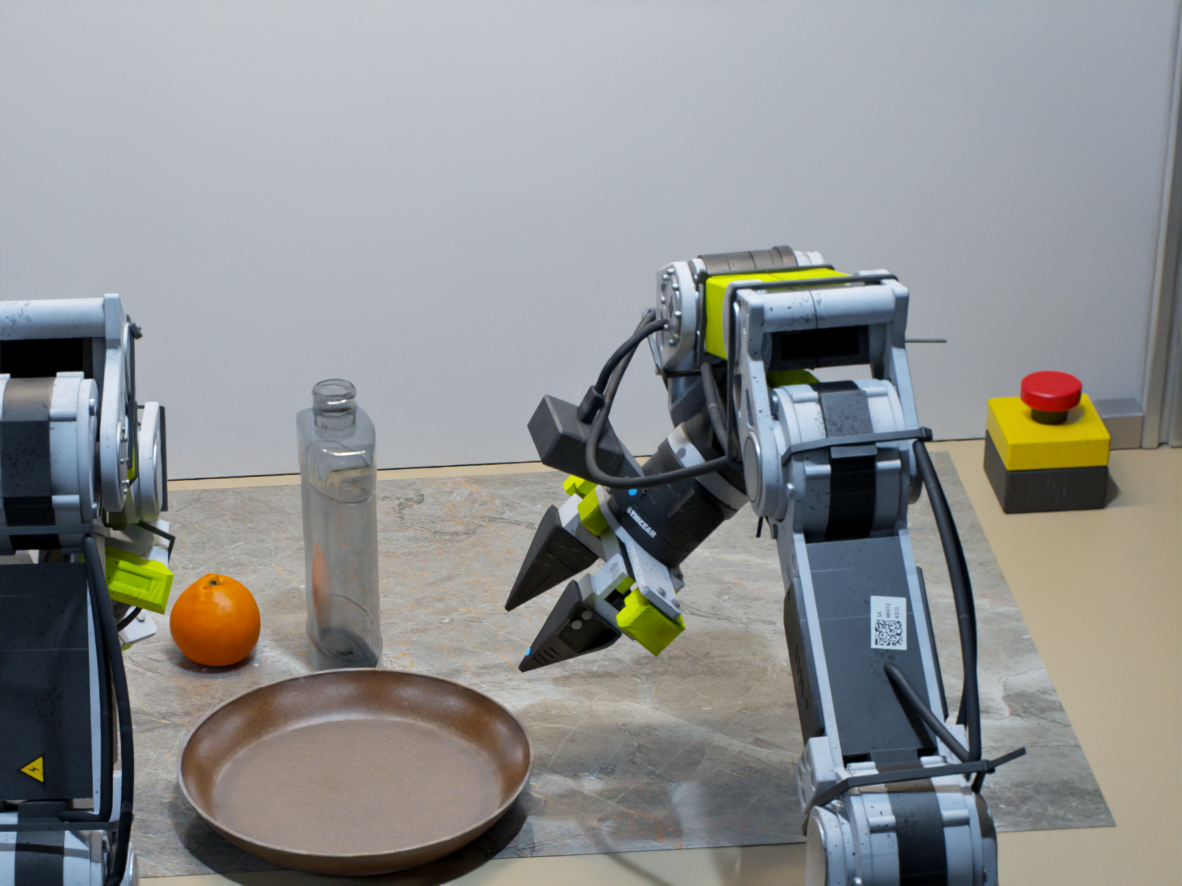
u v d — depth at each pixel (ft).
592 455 5.684
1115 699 6.423
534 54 6.913
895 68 6.968
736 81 6.966
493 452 7.386
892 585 5.072
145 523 5.681
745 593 6.837
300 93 6.931
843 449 5.038
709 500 5.835
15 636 4.879
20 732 4.881
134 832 6.118
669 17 6.886
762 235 7.148
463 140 7.003
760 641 6.661
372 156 7.011
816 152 7.056
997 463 7.141
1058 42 6.957
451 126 6.985
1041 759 6.237
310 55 6.890
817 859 4.929
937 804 4.843
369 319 7.204
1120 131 7.066
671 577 5.898
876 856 4.818
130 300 7.154
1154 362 7.242
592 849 6.018
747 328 5.136
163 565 5.664
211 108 6.939
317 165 7.016
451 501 7.242
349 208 7.069
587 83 6.951
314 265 7.133
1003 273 7.223
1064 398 7.022
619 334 7.252
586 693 6.504
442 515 7.186
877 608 5.056
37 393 4.828
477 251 7.135
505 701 6.488
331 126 6.972
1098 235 7.188
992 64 6.975
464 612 6.805
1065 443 7.024
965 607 4.924
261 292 7.159
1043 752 6.259
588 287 7.191
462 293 7.184
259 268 7.130
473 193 7.066
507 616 6.785
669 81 6.958
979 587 6.826
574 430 5.759
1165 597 6.768
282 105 6.943
